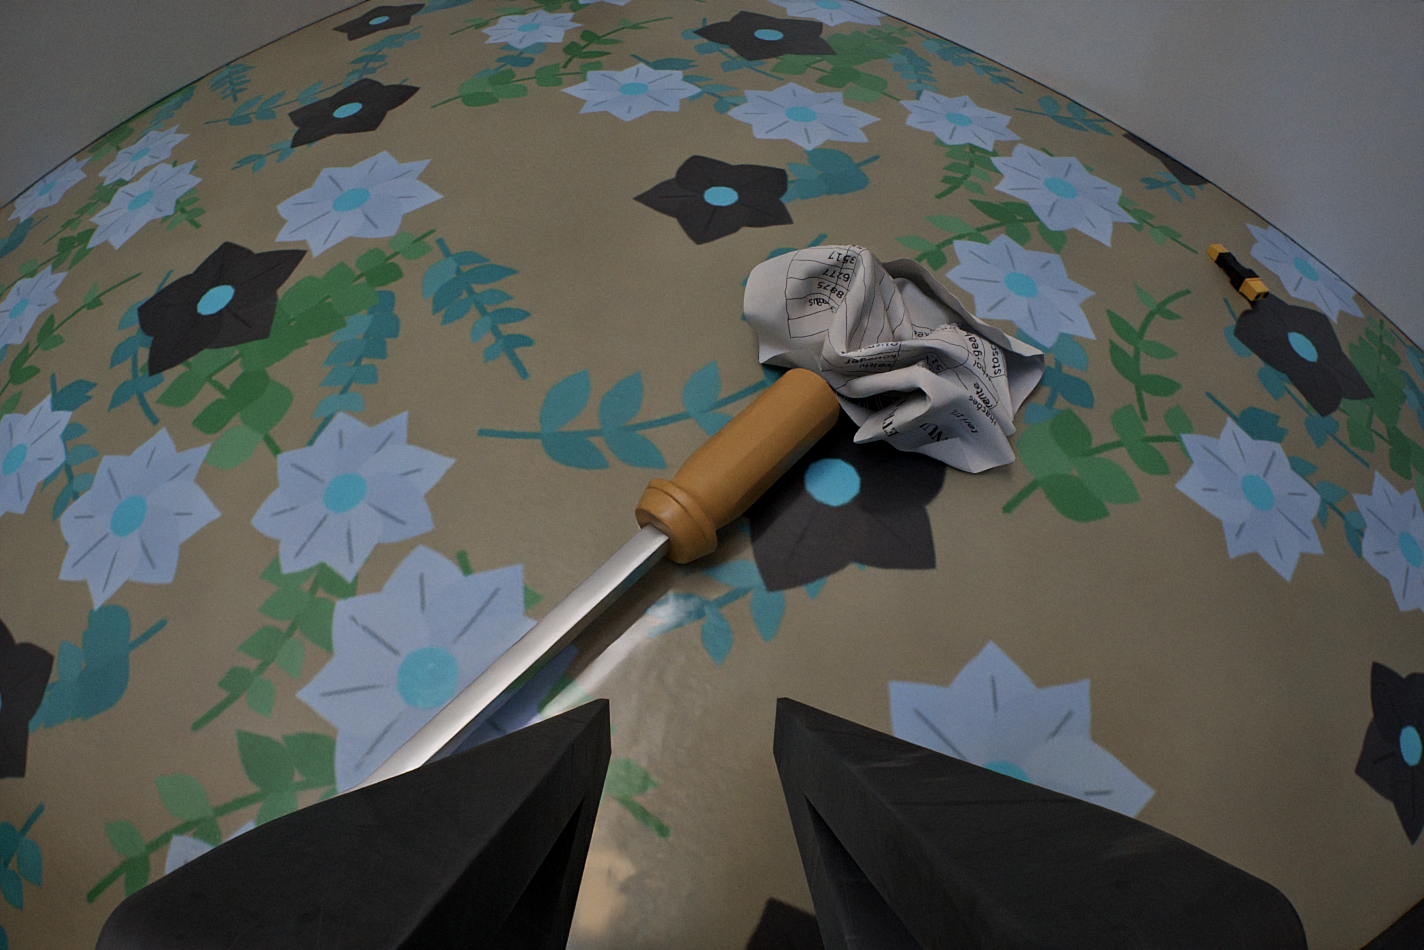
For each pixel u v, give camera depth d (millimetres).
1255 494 226
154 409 242
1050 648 196
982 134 347
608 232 291
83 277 292
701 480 197
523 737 83
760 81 369
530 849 65
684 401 242
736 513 204
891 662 194
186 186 329
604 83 366
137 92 383
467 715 170
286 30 440
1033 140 348
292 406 242
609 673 193
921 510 221
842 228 295
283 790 171
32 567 204
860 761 75
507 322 262
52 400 247
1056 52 367
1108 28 331
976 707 187
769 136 335
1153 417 243
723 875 165
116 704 180
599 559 211
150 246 301
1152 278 288
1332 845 157
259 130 357
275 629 196
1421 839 151
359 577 206
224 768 173
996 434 214
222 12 392
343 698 186
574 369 250
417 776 67
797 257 230
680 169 317
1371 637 193
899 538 215
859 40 408
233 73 412
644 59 384
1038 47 374
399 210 303
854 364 213
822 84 369
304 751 178
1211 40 288
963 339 211
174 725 178
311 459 229
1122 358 259
